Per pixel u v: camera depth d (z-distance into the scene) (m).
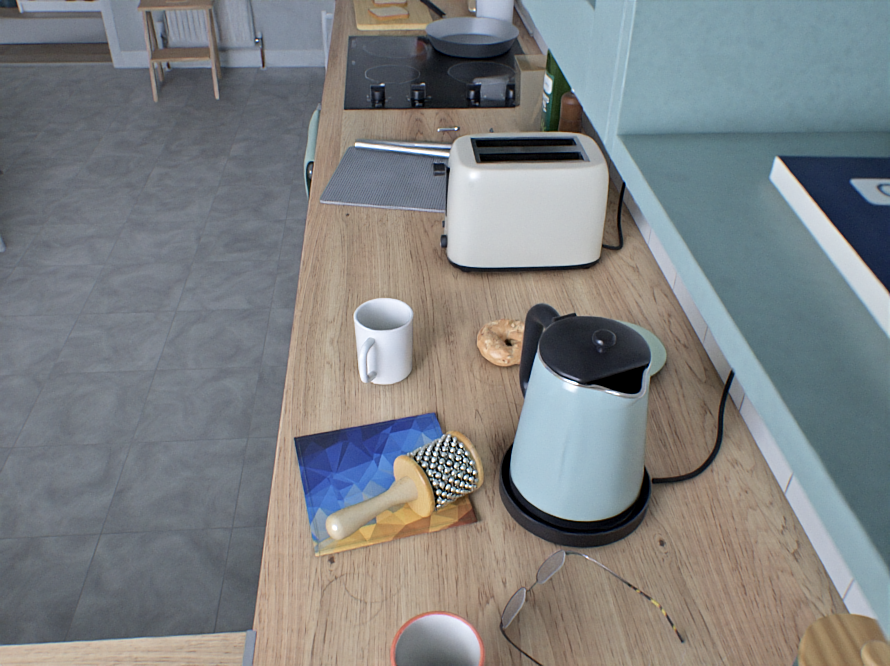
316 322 1.245
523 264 1.354
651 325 1.255
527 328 0.962
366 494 0.958
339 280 1.343
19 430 2.337
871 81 0.512
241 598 1.895
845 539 0.269
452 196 1.307
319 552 0.889
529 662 0.792
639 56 0.491
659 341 1.195
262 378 2.546
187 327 2.757
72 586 1.914
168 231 3.286
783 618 0.837
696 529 0.930
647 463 1.014
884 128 0.532
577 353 0.829
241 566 1.968
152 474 2.207
